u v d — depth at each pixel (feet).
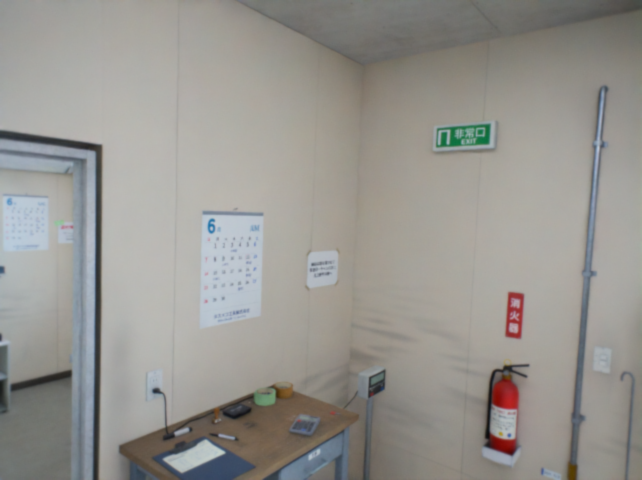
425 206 8.877
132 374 6.018
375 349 9.669
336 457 6.902
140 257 5.979
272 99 7.643
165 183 6.186
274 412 7.052
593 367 7.221
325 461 6.524
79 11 5.186
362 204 9.754
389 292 9.420
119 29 5.552
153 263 6.133
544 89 7.544
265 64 7.462
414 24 7.507
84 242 5.436
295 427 6.477
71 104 5.186
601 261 7.129
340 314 9.681
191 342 6.716
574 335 7.386
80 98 5.257
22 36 4.774
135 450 5.826
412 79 8.964
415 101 8.939
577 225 7.311
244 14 7.044
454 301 8.581
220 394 7.230
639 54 6.769
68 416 13.090
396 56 9.041
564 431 7.523
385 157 9.380
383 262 9.485
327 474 9.740
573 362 7.408
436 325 8.815
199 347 6.837
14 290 14.516
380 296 9.554
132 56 5.701
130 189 5.803
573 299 7.378
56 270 15.434
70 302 15.866
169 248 6.308
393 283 9.357
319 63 8.529
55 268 15.405
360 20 7.431
